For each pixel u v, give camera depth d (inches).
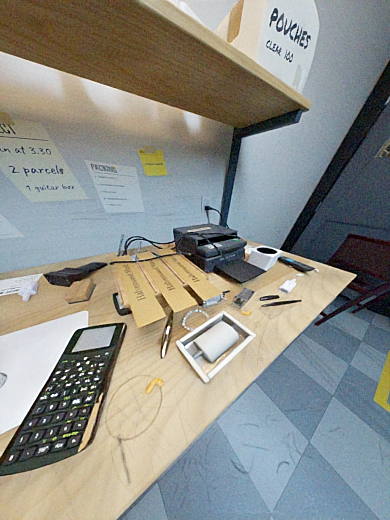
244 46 11.84
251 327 11.76
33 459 5.47
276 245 65.08
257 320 12.39
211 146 22.54
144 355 9.66
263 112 16.65
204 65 10.39
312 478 21.52
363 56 26.60
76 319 11.99
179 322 12.05
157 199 23.38
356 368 34.93
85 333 10.30
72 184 16.89
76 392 7.18
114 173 18.26
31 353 9.52
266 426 26.13
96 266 18.80
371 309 51.44
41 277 17.45
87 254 23.08
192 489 20.56
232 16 11.71
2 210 15.38
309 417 27.27
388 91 31.32
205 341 8.59
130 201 21.33
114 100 14.64
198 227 20.60
